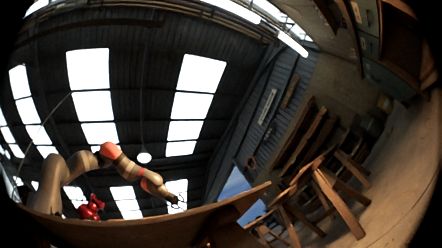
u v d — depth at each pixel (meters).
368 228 0.319
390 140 0.821
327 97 2.898
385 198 0.355
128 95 3.862
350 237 0.433
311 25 1.735
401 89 0.417
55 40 1.213
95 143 4.325
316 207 2.615
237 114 6.301
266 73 4.963
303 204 2.954
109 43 2.468
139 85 3.832
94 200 0.485
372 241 0.186
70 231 0.143
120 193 6.687
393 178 0.385
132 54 3.061
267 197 4.692
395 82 0.453
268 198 4.915
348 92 2.364
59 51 1.527
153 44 3.158
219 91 5.451
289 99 4.039
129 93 3.861
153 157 6.648
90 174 5.222
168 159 7.350
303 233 1.613
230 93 5.767
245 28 2.718
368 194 0.689
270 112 4.955
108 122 3.951
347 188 0.726
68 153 3.415
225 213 0.399
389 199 0.297
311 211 2.715
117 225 0.225
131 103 4.115
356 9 0.261
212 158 8.586
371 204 0.507
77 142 3.755
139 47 2.913
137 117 4.619
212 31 3.581
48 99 2.006
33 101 1.434
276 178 4.399
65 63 1.906
